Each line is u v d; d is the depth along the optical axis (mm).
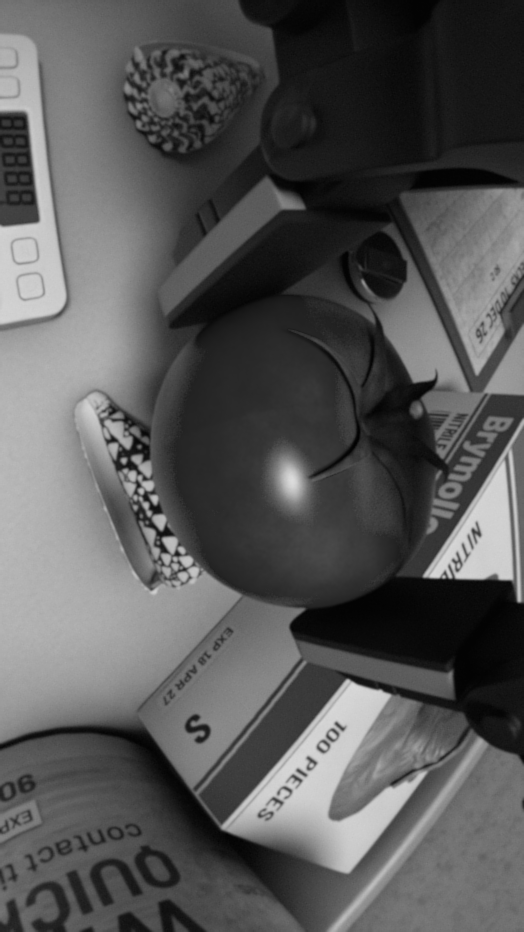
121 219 163
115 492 174
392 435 80
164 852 120
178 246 74
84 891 97
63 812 125
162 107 140
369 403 79
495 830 191
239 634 202
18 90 117
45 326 153
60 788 136
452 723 171
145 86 138
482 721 52
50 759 150
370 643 70
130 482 159
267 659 183
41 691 166
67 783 139
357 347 76
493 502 203
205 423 65
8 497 153
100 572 177
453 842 196
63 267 153
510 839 184
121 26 144
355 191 52
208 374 67
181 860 119
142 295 173
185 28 160
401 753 170
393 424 81
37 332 152
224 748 158
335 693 156
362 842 186
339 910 176
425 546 189
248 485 62
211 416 65
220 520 65
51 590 166
